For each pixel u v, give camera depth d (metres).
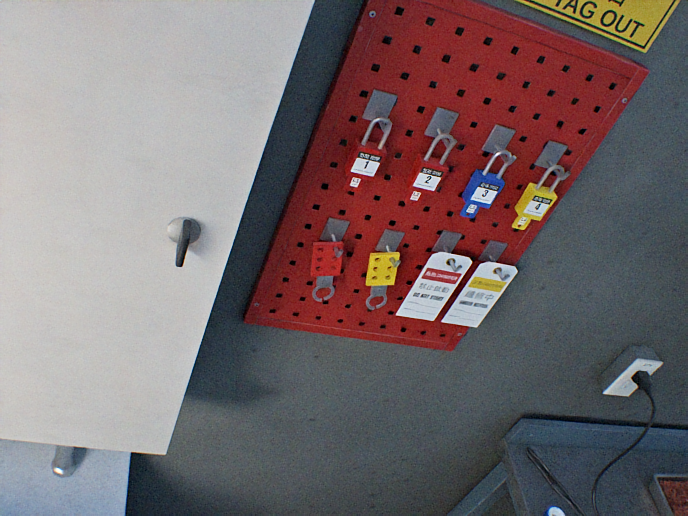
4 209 0.593
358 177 0.821
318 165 0.849
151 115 0.545
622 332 1.249
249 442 1.356
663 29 0.785
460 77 0.782
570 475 1.396
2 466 1.151
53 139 0.548
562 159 0.893
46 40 0.485
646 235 1.057
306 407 1.287
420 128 0.829
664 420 1.550
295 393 1.248
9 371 0.760
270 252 0.949
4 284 0.660
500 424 1.440
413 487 1.610
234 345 1.122
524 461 1.381
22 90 0.511
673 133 0.909
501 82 0.794
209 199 0.617
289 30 0.508
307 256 0.965
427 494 1.651
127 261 0.660
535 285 1.111
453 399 1.337
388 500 1.646
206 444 1.342
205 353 1.128
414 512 1.723
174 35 0.498
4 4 0.459
